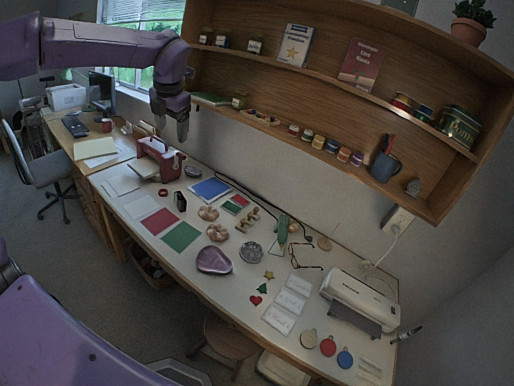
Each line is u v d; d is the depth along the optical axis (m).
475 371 0.330
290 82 0.761
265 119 0.772
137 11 1.094
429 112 0.453
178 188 0.995
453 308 0.623
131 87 1.530
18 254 1.028
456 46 0.305
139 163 0.978
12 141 0.815
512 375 0.201
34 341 0.094
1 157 1.717
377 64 0.506
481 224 0.519
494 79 0.301
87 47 0.200
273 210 1.036
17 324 0.096
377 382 0.419
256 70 0.814
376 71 0.518
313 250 0.871
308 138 0.729
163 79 0.350
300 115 0.798
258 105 0.882
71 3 1.510
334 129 0.745
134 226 0.741
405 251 0.766
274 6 0.643
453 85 0.430
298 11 0.610
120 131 1.373
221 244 0.787
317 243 0.905
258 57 0.627
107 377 0.100
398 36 0.468
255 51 0.694
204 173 1.157
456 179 0.461
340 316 0.590
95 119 1.439
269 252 0.809
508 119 0.273
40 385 0.073
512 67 0.286
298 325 0.577
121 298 1.126
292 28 0.599
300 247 0.869
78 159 0.962
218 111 0.806
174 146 1.356
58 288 0.999
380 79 0.572
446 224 0.618
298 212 1.025
